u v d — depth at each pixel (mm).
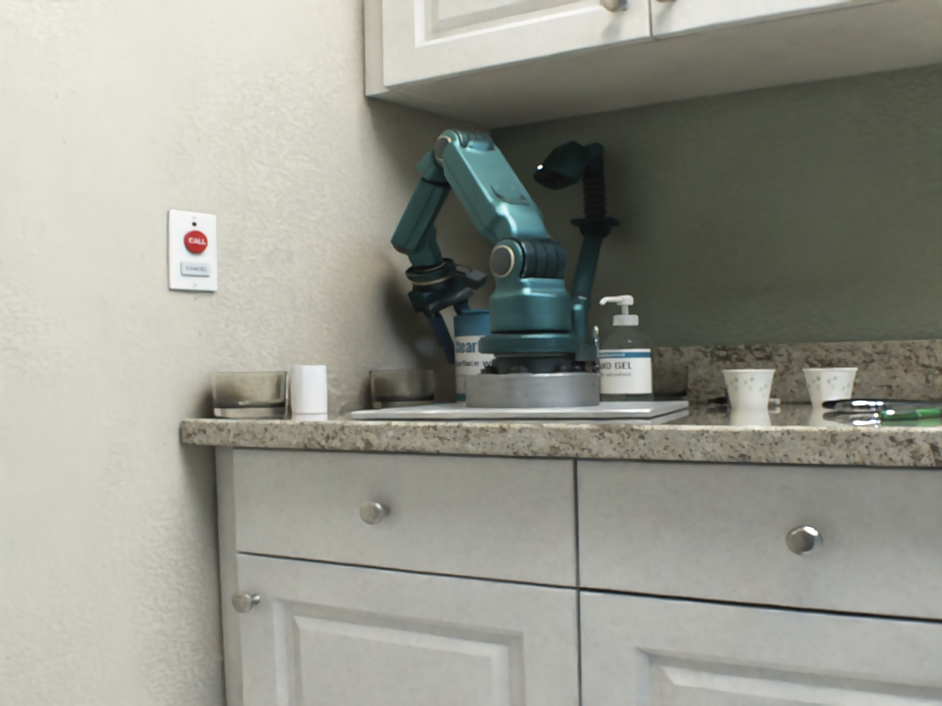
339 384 1598
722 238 1670
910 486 926
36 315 1224
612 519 1083
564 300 1326
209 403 1414
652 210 1733
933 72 1492
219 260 1431
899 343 1506
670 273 1718
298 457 1309
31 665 1203
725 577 1019
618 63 1487
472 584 1175
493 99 1682
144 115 1341
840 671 960
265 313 1491
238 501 1365
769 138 1626
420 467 1211
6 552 1186
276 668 1336
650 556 1061
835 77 1560
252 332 1473
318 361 1567
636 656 1071
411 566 1219
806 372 1405
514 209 1355
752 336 1646
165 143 1366
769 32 1346
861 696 953
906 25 1310
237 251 1455
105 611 1282
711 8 1322
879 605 940
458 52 1528
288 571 1321
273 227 1505
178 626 1364
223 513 1406
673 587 1048
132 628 1310
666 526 1051
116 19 1309
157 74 1357
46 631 1220
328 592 1286
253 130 1480
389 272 1688
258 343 1480
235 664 1400
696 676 1040
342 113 1614
